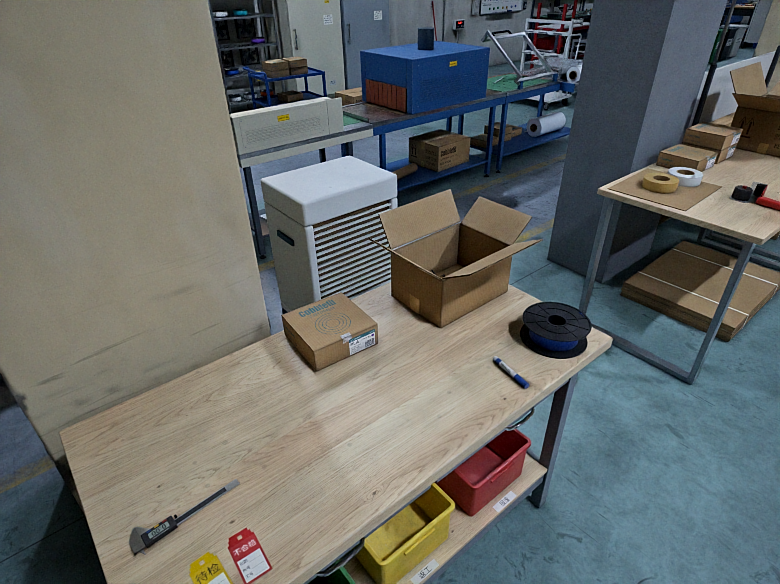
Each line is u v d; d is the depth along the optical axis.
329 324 1.481
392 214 1.648
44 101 1.085
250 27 7.103
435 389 1.355
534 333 1.496
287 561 0.971
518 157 5.584
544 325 1.479
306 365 1.446
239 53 7.219
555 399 1.692
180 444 1.214
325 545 0.996
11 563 1.846
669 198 2.402
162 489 1.110
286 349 1.509
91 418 1.291
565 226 3.427
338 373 1.416
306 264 2.170
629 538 1.882
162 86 1.218
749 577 1.759
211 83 1.286
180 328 1.524
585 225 3.302
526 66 10.454
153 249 1.370
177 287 1.462
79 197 1.204
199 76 1.261
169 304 1.468
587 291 2.839
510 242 1.661
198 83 1.267
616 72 2.799
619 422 2.353
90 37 1.090
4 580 1.796
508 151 5.202
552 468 1.882
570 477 2.107
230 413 1.296
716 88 3.272
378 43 7.747
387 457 1.171
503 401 1.314
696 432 2.296
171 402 1.333
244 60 7.304
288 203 2.090
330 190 2.100
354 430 1.241
